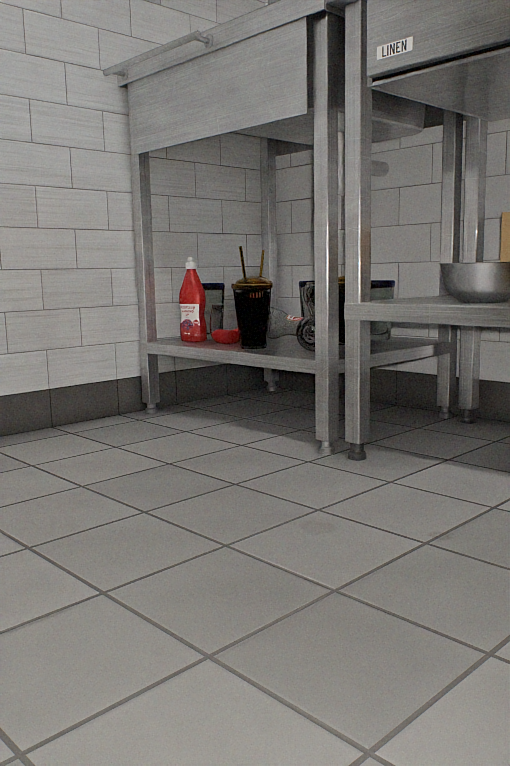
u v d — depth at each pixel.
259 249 2.192
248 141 2.113
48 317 1.711
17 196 1.625
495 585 0.832
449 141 1.652
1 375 1.643
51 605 0.805
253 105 1.431
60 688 0.643
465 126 1.685
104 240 1.799
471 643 0.705
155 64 1.638
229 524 1.051
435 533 0.999
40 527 1.055
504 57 1.111
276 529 1.027
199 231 2.015
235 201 2.101
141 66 1.678
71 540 1.001
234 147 2.076
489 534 0.991
